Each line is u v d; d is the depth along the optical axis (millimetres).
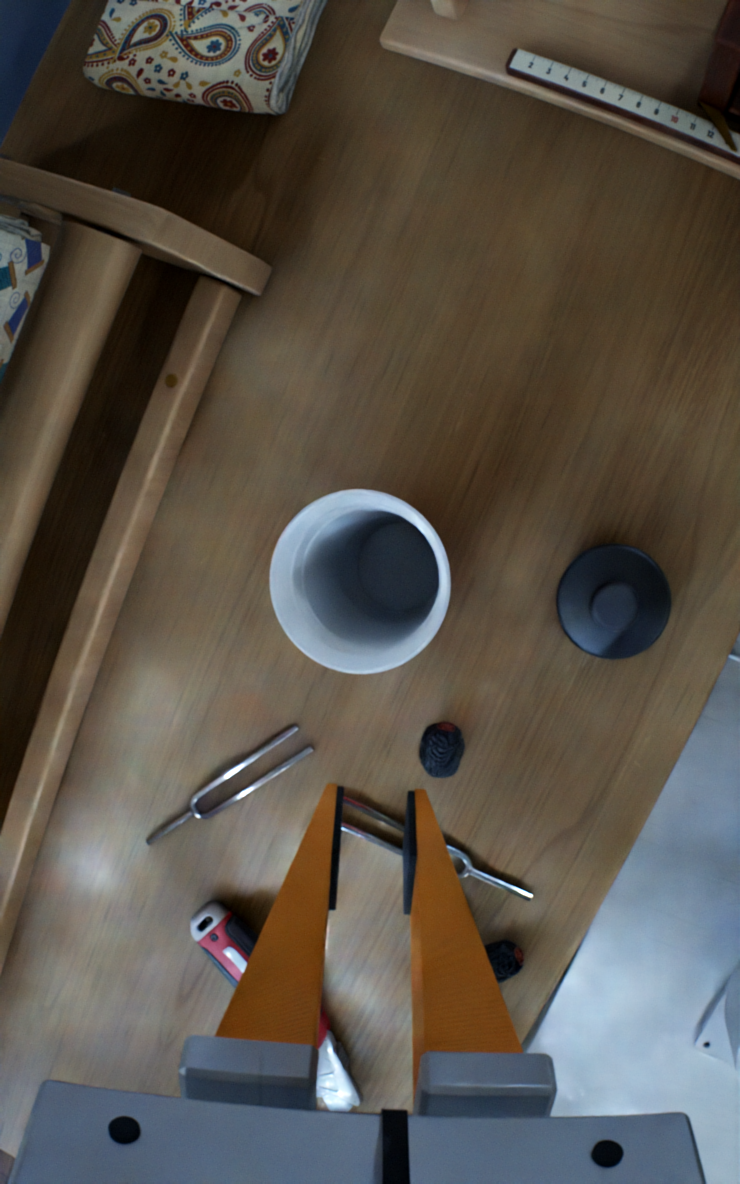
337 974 578
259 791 575
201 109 540
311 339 542
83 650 556
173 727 581
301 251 538
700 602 515
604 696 530
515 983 556
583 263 508
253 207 540
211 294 519
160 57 512
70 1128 165
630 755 530
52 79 556
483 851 552
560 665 533
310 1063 187
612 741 532
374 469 542
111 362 566
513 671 538
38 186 455
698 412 505
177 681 578
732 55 391
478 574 537
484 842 551
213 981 595
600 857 539
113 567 547
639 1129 173
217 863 585
